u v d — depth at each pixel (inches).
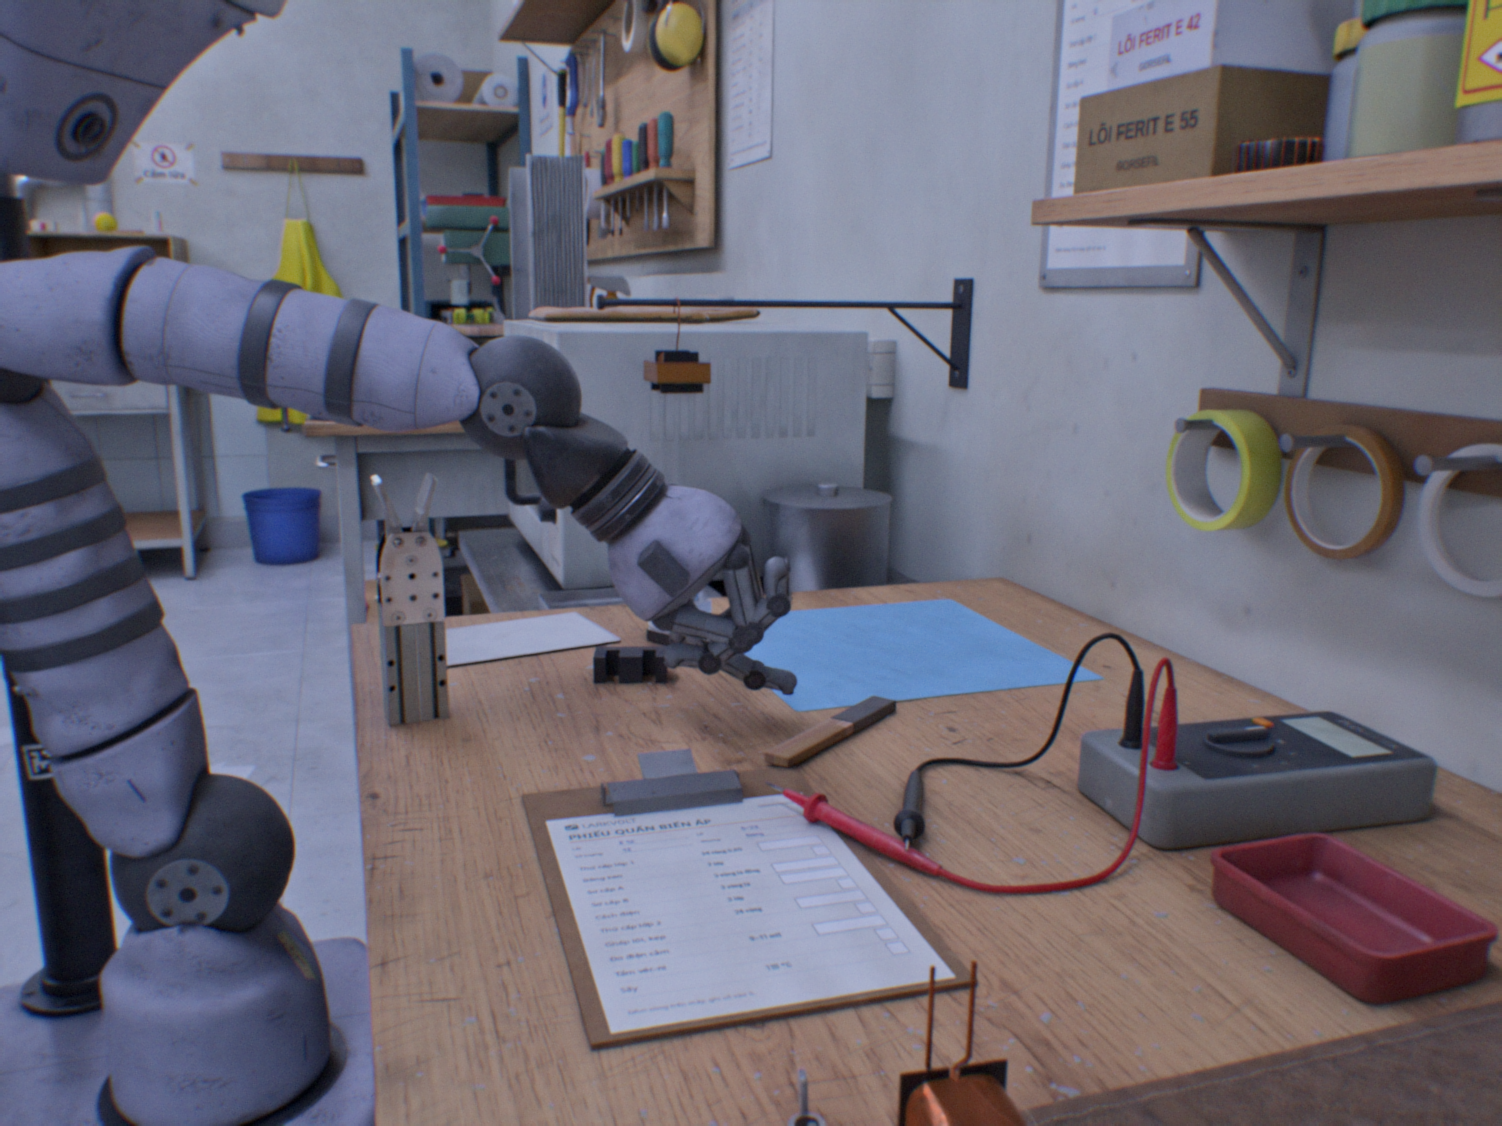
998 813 26.78
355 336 27.07
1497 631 28.42
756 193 75.66
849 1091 17.38
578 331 49.46
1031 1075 17.79
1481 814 27.08
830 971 20.20
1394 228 30.45
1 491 27.43
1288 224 32.12
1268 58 29.25
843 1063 18.01
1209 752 26.63
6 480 27.48
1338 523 32.77
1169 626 39.85
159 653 30.26
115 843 30.08
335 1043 35.20
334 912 79.51
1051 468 45.93
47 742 29.55
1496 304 27.91
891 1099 17.22
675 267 94.64
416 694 31.78
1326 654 33.47
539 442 27.66
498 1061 17.95
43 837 35.82
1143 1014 19.34
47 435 28.20
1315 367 33.20
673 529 28.84
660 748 30.33
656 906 22.27
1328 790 25.72
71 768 29.44
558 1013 19.16
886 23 56.91
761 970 20.20
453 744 30.42
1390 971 19.48
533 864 24.11
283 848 32.22
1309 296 33.04
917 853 23.95
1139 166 30.95
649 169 84.19
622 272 112.13
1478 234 28.23
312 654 135.41
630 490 28.64
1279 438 33.79
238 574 172.73
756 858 24.21
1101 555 43.21
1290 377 33.82
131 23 30.73
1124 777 25.95
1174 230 38.07
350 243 186.90
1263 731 26.96
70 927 36.57
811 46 65.75
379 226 187.71
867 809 26.89
